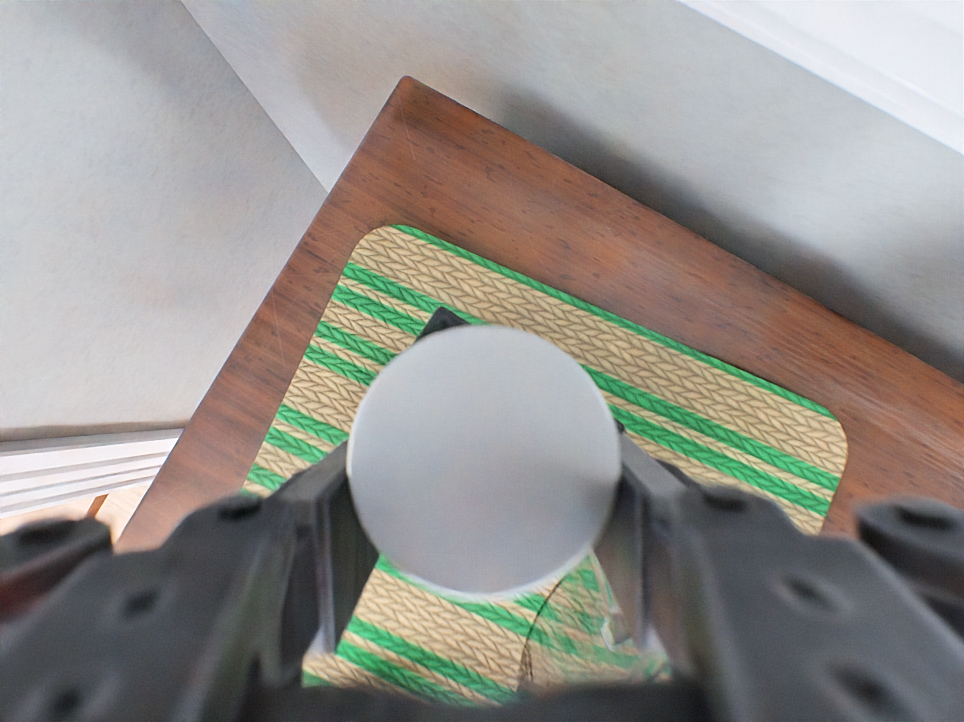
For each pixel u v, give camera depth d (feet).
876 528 0.175
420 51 0.977
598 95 0.820
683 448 0.832
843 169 0.688
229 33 1.391
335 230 0.879
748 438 0.831
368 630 0.817
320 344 0.853
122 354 1.875
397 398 0.256
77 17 1.155
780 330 0.855
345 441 0.330
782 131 0.685
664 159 0.881
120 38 1.269
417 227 0.877
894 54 0.484
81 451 1.845
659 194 0.991
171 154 1.603
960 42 0.435
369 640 0.816
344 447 0.314
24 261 1.348
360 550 0.282
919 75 0.490
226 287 2.252
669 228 0.871
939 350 0.958
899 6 0.435
